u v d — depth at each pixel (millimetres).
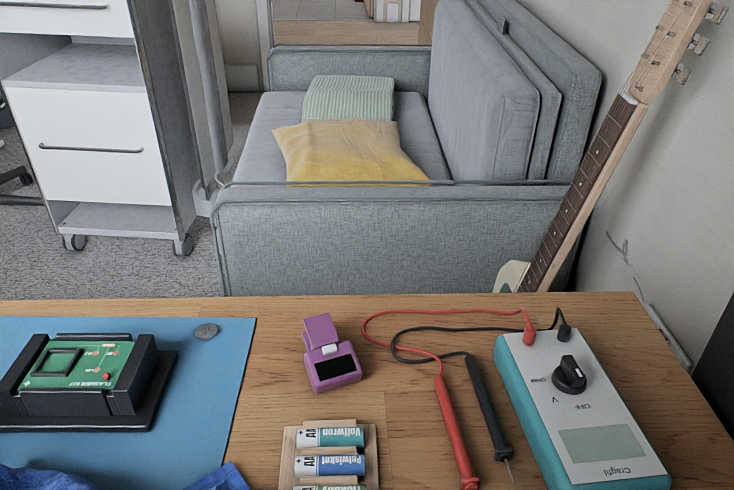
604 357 497
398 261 1233
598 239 1205
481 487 392
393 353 488
